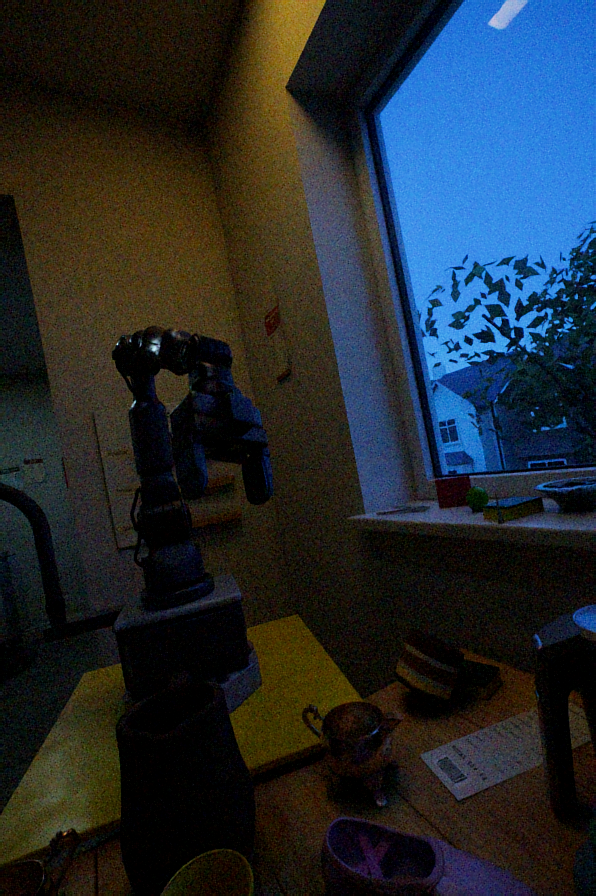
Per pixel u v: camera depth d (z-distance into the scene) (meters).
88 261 1.328
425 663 0.621
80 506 1.257
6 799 1.775
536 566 0.672
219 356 0.522
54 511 3.945
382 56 0.997
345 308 1.085
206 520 1.383
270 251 1.263
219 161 1.477
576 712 0.571
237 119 1.310
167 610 0.703
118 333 1.350
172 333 0.598
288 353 1.267
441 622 0.881
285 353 1.277
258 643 0.939
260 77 1.155
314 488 1.262
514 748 0.528
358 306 1.105
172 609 0.704
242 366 1.534
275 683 0.751
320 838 0.456
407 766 0.532
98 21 1.175
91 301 1.322
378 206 1.102
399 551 0.964
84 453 1.275
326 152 1.103
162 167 1.465
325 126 1.110
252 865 0.434
